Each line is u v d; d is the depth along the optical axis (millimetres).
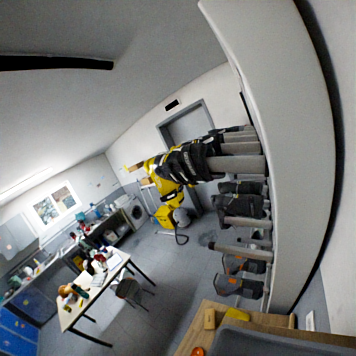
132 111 1796
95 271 1316
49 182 2258
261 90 147
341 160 125
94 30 328
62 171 2553
